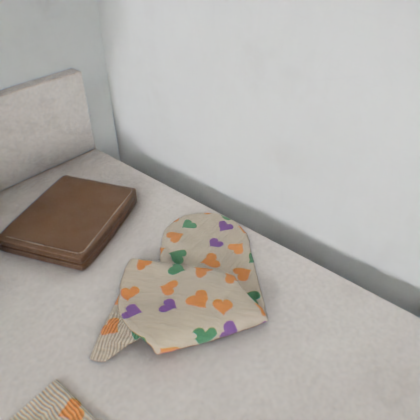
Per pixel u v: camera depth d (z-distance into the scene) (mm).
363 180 334
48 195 391
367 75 291
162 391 254
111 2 429
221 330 277
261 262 348
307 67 319
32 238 341
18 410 241
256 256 354
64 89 433
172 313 282
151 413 243
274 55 333
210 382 260
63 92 434
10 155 415
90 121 479
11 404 243
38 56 416
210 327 276
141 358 272
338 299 317
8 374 260
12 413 239
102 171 461
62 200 385
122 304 301
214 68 381
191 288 303
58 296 314
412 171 303
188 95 421
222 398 251
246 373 265
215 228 380
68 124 456
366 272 379
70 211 371
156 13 395
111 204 382
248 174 418
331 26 291
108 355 268
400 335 291
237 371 266
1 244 344
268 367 269
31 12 389
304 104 336
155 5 391
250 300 296
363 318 303
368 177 330
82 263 331
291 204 399
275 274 337
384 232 345
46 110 427
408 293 359
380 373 266
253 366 269
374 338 289
